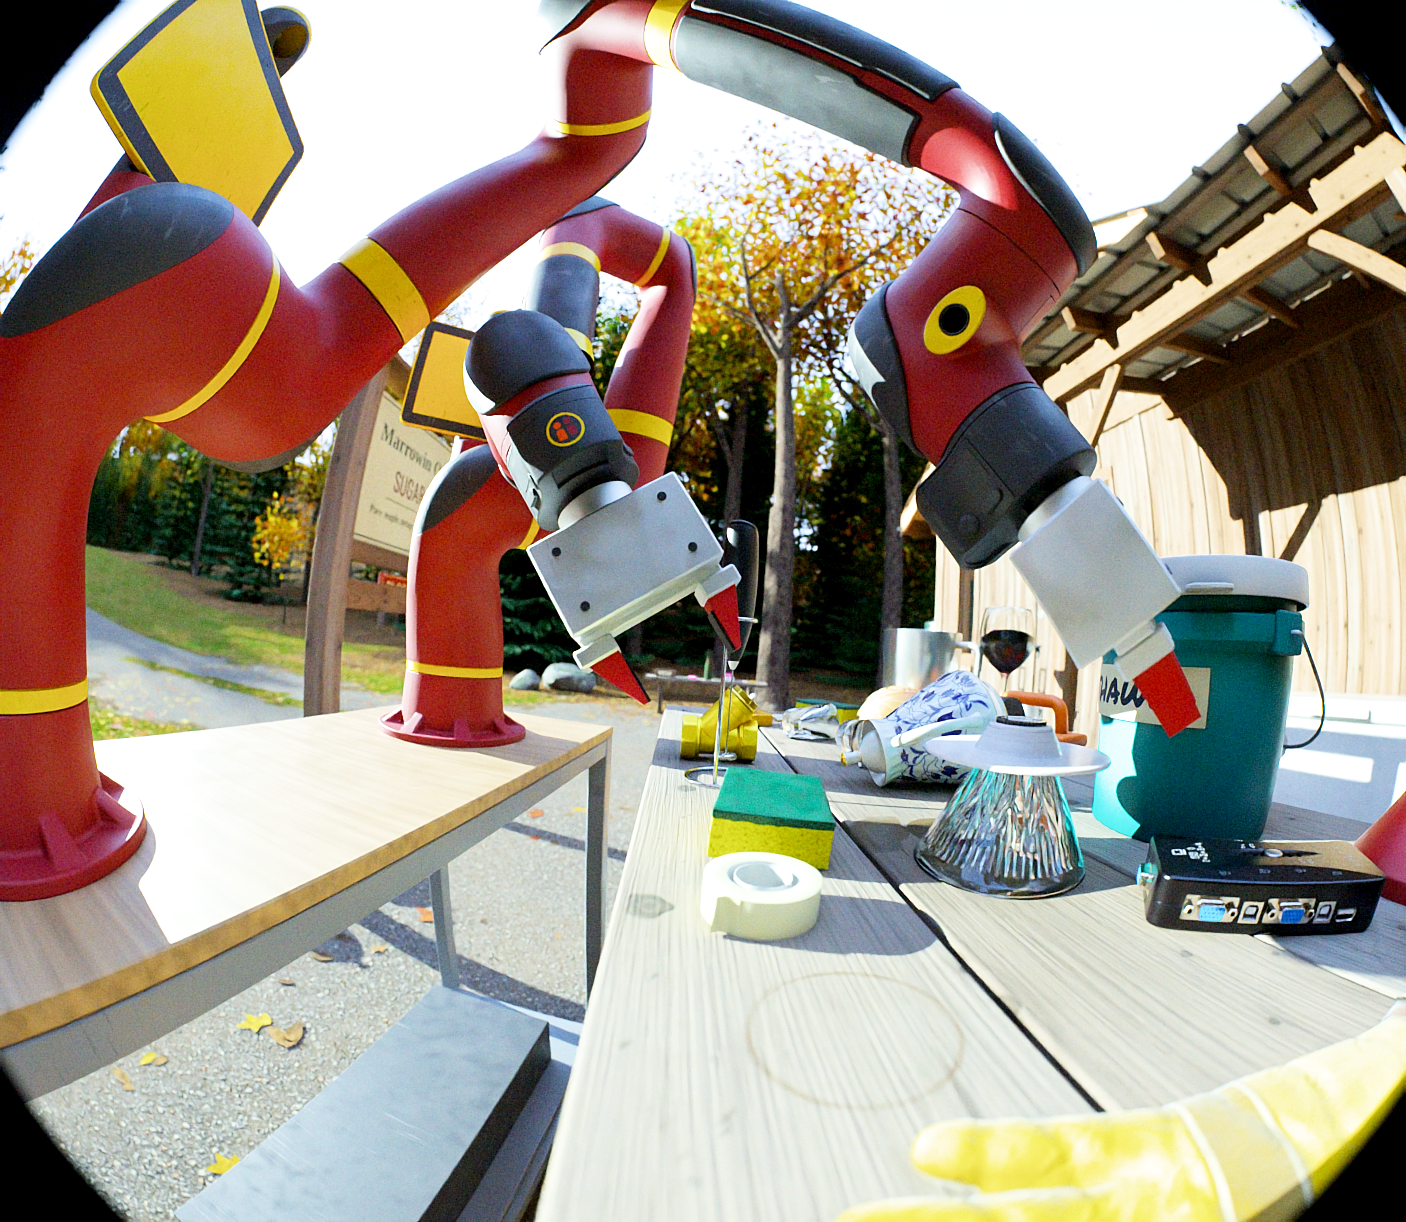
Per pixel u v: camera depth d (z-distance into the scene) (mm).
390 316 310
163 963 90
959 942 178
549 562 303
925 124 187
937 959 167
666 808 360
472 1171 341
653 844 289
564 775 613
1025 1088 85
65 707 112
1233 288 726
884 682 827
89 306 74
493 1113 435
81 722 127
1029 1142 56
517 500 565
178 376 150
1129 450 2288
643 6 185
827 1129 85
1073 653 192
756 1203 61
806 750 612
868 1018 133
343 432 1233
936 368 247
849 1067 110
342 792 337
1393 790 372
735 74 214
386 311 305
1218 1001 84
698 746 515
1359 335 579
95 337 86
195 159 120
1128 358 1277
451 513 548
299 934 182
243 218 144
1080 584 189
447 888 828
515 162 324
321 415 302
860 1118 88
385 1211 200
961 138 182
